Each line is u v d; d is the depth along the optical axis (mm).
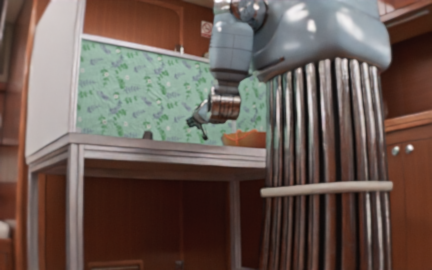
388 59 1124
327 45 1016
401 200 1812
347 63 1071
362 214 976
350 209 973
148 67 2394
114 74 2264
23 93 2154
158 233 2496
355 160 1014
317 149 1037
